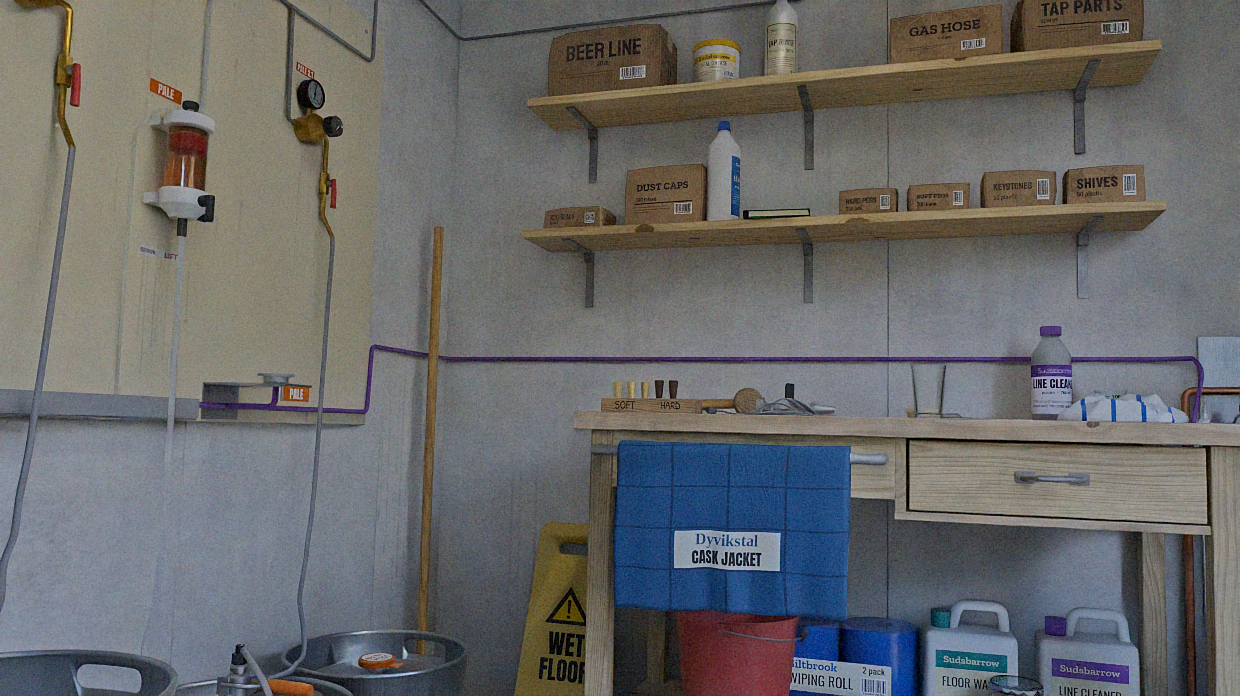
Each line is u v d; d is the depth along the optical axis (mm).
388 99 2216
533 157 2466
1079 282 2009
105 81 1399
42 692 1168
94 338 1381
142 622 1494
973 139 2112
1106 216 1847
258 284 1736
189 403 1523
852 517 2122
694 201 2118
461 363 2479
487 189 2501
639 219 2165
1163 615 1850
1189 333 1937
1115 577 1940
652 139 2362
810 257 2201
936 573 2054
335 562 2008
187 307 1563
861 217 1966
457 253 2513
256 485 1762
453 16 2537
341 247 1995
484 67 2539
